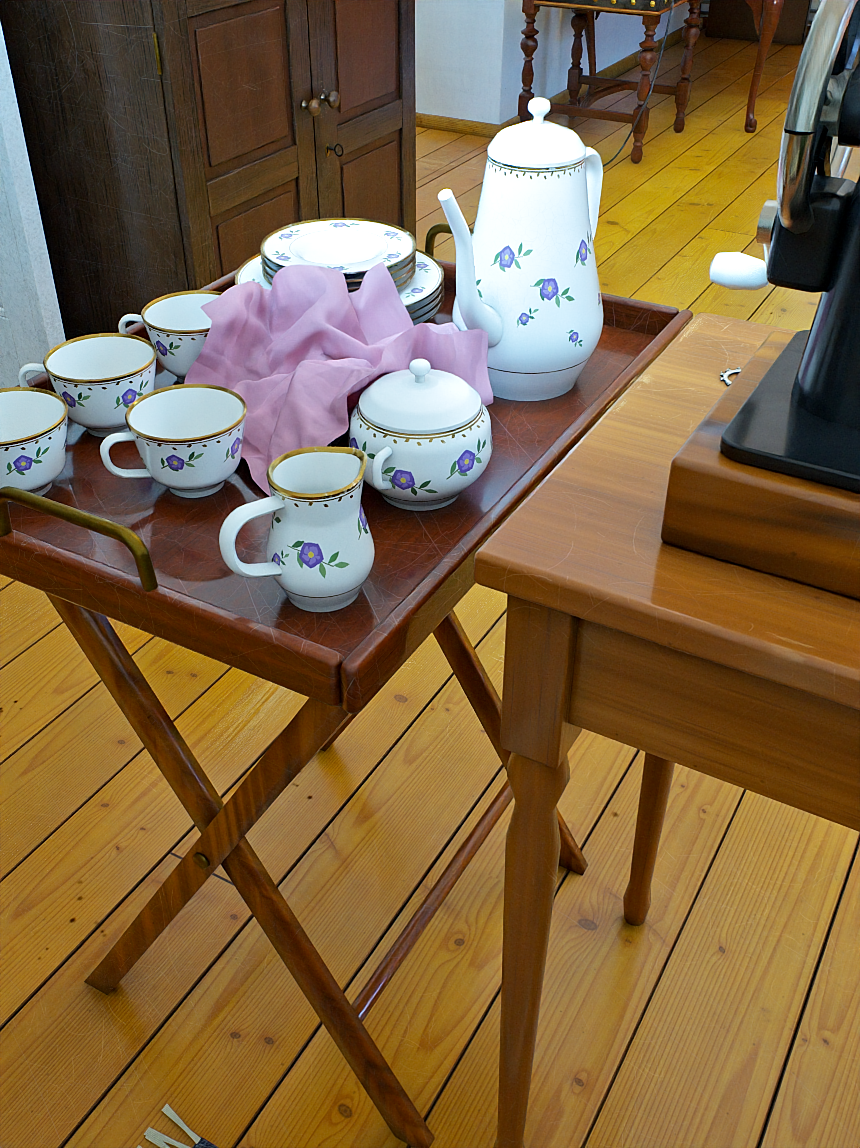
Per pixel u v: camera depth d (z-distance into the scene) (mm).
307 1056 1182
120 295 2191
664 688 674
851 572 612
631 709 696
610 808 1455
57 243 2204
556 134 866
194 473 811
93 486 853
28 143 2108
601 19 4386
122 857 1393
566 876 1369
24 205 2003
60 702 1618
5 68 1890
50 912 1328
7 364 2258
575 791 1478
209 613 685
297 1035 1201
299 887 1355
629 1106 1139
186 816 1445
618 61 4637
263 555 780
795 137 548
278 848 1403
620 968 1266
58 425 809
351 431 805
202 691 1636
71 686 1645
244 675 1662
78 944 1294
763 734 655
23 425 862
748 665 602
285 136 2196
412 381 798
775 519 618
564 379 953
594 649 686
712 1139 1113
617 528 678
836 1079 1163
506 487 851
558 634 677
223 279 1112
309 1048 1190
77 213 2137
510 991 902
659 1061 1178
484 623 1761
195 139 1969
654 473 730
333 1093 1150
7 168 1963
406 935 1146
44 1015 1222
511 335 913
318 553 694
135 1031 1206
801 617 609
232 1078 1164
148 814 1448
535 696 713
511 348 918
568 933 1303
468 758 1526
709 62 4809
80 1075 1167
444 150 3804
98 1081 1162
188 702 1617
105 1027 1210
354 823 1435
